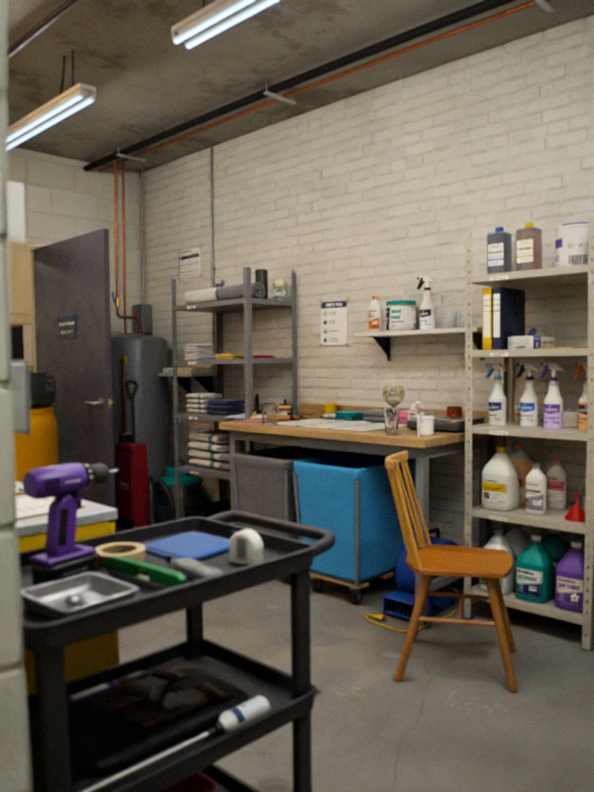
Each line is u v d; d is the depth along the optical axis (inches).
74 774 47.61
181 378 210.91
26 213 200.76
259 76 151.56
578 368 118.31
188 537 63.98
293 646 56.96
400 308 148.01
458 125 144.07
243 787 65.59
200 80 153.20
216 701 56.56
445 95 145.91
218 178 200.08
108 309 173.72
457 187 145.09
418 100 150.74
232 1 99.92
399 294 156.94
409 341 155.75
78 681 59.56
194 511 187.59
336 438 134.16
